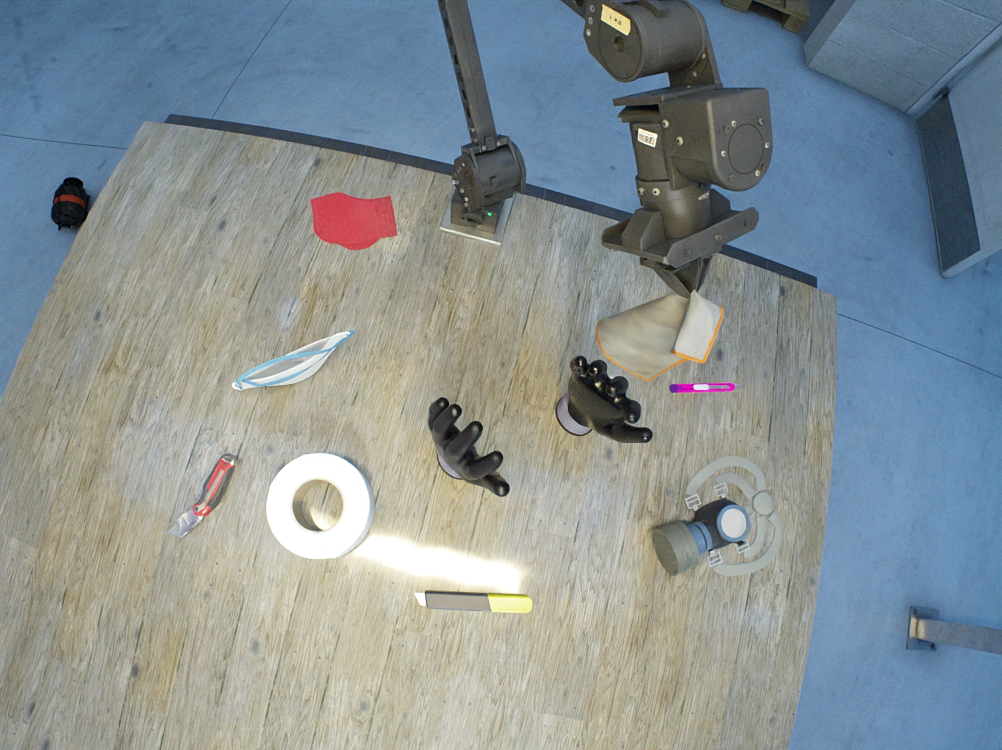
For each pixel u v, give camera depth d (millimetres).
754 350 942
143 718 670
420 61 1993
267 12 2014
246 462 795
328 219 911
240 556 757
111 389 797
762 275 988
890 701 1519
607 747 739
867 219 2047
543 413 867
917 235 2072
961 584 1658
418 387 856
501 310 907
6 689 648
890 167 2169
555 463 848
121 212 882
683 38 335
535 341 898
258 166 935
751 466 879
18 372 781
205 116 1829
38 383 782
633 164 1955
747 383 922
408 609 766
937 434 1809
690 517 848
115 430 781
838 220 2018
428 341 878
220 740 679
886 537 1674
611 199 1898
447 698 738
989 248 1745
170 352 825
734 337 944
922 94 2170
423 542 795
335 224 912
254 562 758
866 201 2077
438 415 672
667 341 537
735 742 757
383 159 968
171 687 690
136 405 796
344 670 732
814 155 2106
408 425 839
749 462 880
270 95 1881
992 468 1805
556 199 982
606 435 752
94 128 1773
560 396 878
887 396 1822
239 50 1937
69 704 657
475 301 906
